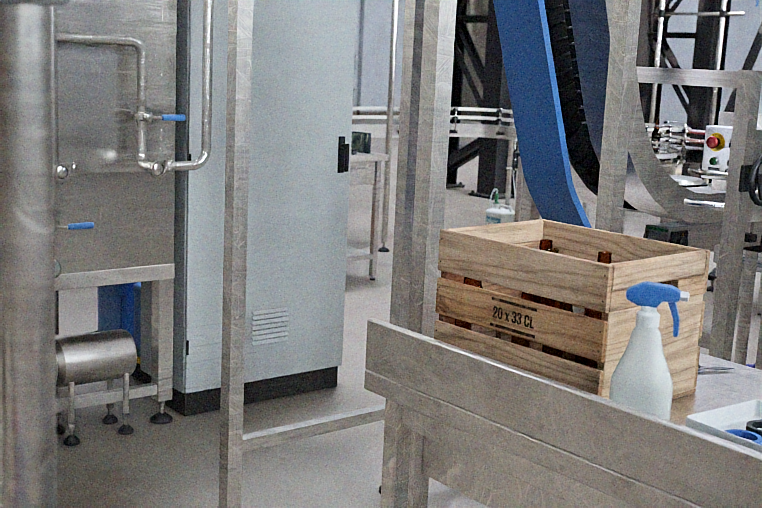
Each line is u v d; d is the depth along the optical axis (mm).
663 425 1504
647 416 1527
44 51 931
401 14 25728
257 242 4414
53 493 1013
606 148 2827
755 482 1396
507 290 2172
